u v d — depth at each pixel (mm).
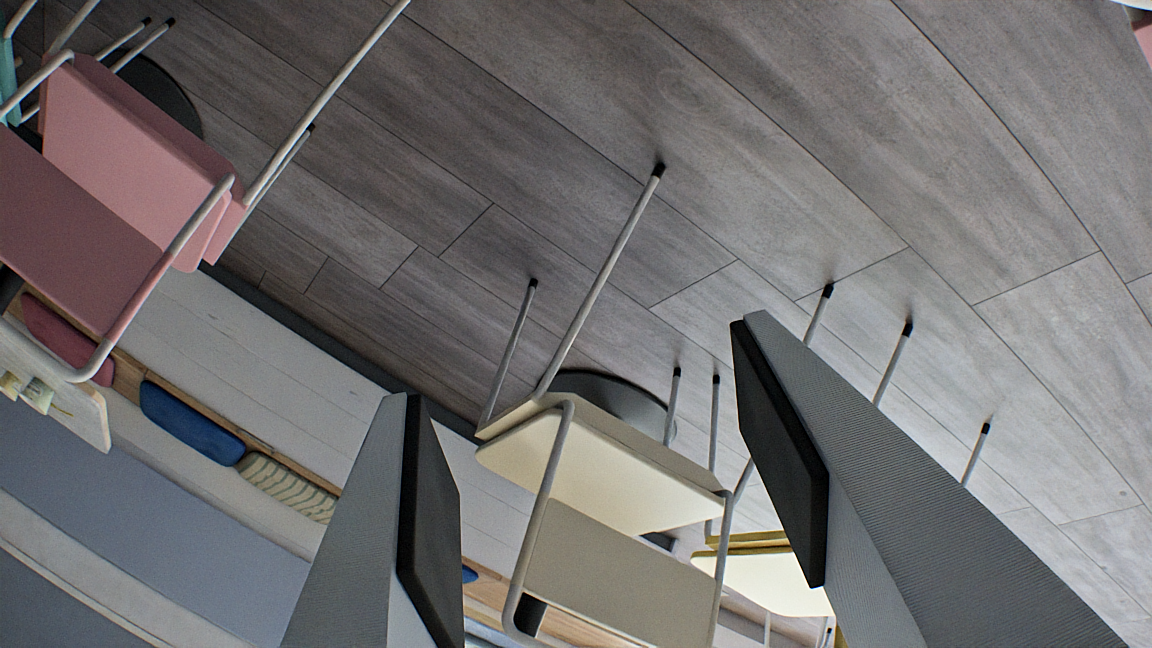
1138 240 1103
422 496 91
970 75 1017
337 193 1810
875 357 1626
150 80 1649
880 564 67
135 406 2429
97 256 858
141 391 2111
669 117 1303
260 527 2537
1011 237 1224
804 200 1346
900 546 67
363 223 1876
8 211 787
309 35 1407
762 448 101
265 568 2471
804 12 1047
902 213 1283
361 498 88
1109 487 1696
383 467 92
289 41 1437
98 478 2256
